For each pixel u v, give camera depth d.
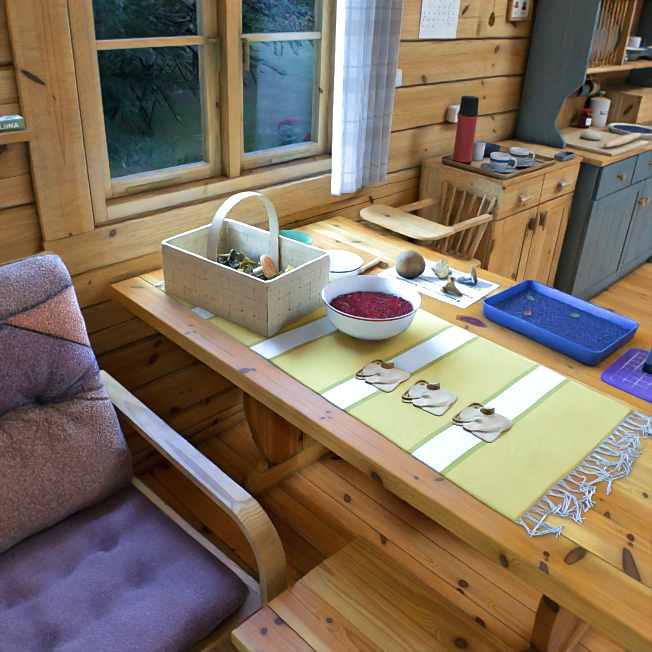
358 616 1.214
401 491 1.149
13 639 1.152
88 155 1.623
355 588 1.271
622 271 3.589
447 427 1.272
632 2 2.889
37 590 1.275
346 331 1.503
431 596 1.261
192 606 1.212
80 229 1.666
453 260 2.034
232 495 1.302
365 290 1.666
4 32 1.372
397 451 1.205
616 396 1.395
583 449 1.227
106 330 1.863
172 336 1.598
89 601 1.243
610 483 1.144
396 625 1.200
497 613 1.734
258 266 1.787
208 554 1.341
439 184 2.557
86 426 1.419
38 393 1.382
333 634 1.177
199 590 1.243
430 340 1.575
